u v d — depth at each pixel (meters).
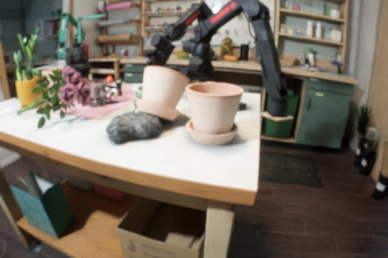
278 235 1.273
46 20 3.017
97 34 2.991
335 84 1.999
